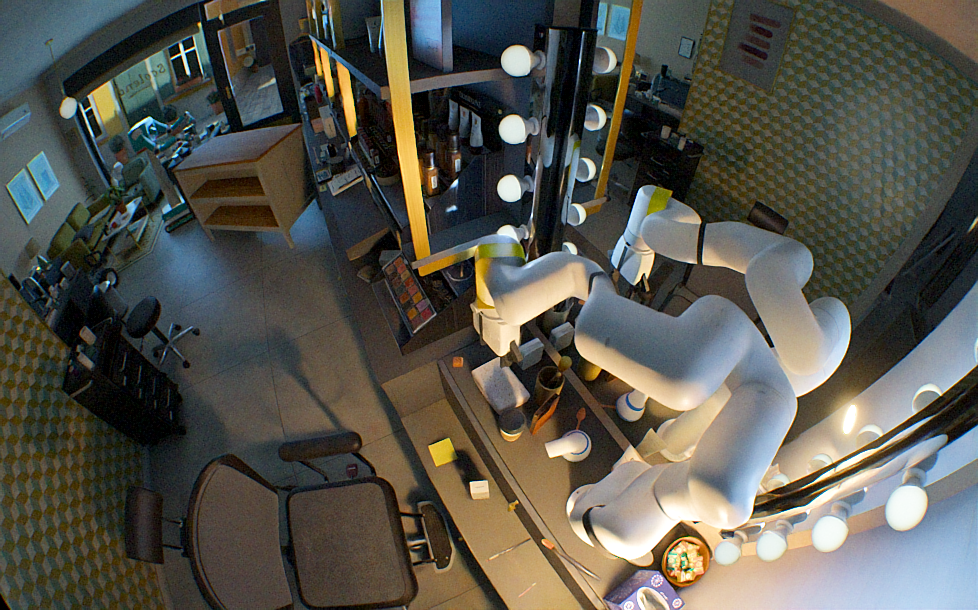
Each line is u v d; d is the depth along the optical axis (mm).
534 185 630
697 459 277
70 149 1992
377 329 1051
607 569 618
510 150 734
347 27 964
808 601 219
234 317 2110
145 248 2636
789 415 274
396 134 513
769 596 302
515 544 861
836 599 177
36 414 476
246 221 2481
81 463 681
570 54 461
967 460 88
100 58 1659
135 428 1155
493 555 836
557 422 878
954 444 107
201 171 2031
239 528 666
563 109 536
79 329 1368
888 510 146
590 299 385
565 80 494
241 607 458
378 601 782
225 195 2214
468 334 1056
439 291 988
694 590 510
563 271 499
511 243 529
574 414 893
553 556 700
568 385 952
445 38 458
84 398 827
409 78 478
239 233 2771
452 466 1021
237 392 1729
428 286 1025
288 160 2324
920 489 123
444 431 1100
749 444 251
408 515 1157
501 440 841
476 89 746
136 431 1169
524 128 522
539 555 839
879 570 151
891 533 180
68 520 416
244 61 3424
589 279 441
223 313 2126
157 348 1732
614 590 572
